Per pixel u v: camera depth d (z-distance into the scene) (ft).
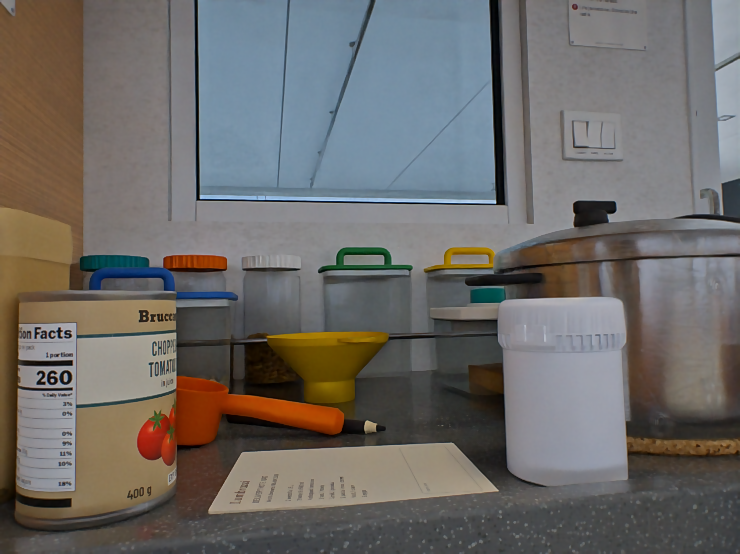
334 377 1.768
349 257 2.592
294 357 1.731
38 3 1.941
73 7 2.290
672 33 3.015
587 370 0.902
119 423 0.818
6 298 0.904
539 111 2.831
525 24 2.860
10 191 1.704
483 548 0.698
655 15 3.000
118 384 0.820
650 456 1.088
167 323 0.905
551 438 0.911
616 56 2.939
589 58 2.906
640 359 1.101
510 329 0.967
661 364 1.088
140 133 2.439
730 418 1.071
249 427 1.437
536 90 2.835
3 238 0.902
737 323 1.085
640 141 2.938
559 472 0.903
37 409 0.799
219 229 2.482
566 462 0.899
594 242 1.128
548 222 2.806
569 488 0.771
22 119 1.795
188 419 1.215
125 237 2.402
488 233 2.738
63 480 0.788
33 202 1.867
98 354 0.808
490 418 1.481
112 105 2.423
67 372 0.796
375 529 0.672
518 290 1.335
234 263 2.487
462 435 1.294
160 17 2.485
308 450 1.174
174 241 2.441
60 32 2.140
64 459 0.789
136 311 0.845
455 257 2.696
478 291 1.916
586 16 2.908
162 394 0.884
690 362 1.077
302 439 1.290
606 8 2.934
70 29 2.249
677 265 1.089
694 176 2.970
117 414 0.817
